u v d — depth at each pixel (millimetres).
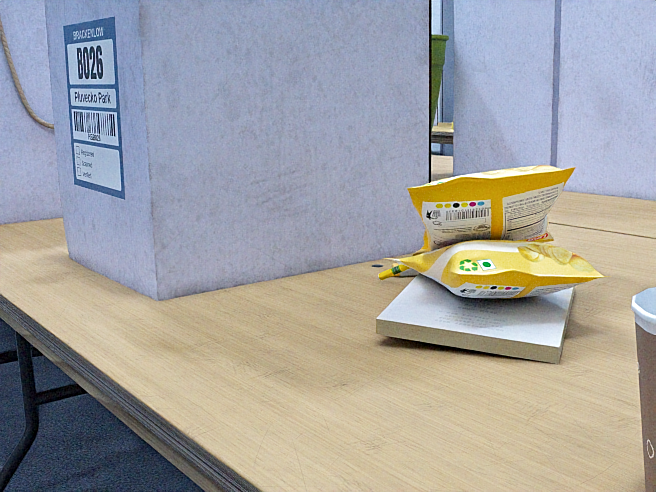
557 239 931
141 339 582
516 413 434
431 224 583
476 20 1510
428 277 653
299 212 767
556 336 528
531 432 409
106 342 577
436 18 4423
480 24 1503
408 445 398
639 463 371
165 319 633
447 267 568
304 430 419
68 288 743
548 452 386
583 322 599
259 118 723
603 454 382
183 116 678
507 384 477
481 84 1522
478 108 1538
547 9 1371
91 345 570
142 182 682
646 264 790
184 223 694
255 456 390
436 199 567
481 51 1510
